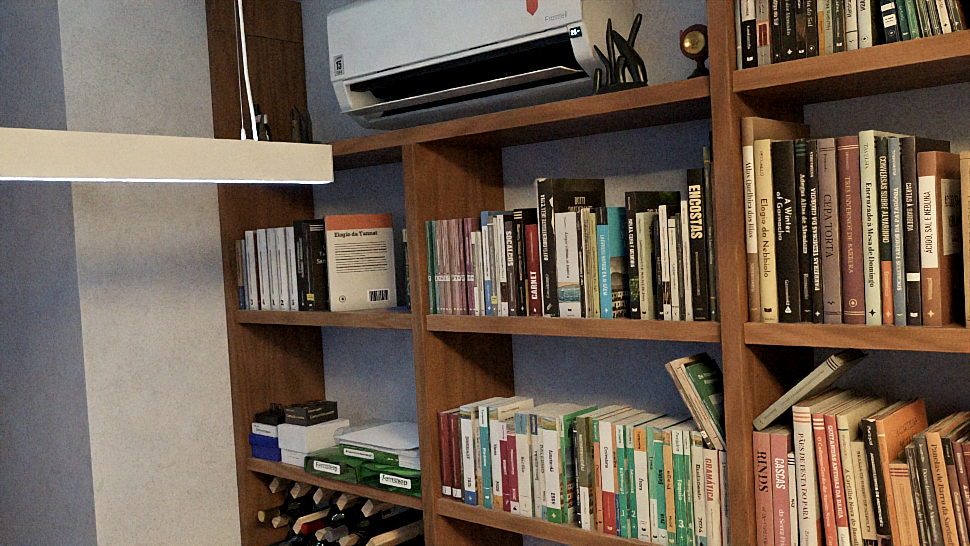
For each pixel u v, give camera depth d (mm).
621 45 1682
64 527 2358
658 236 1602
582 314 1723
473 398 2101
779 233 1451
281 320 2354
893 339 1328
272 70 2596
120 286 2285
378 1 2166
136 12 2328
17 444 2536
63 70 2186
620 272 1698
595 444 1716
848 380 1668
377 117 2368
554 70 1826
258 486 2539
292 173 1736
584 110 1670
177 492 2394
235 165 1640
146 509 2328
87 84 2230
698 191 1535
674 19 1858
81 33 2220
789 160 1433
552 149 2090
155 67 2365
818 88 1480
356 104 2315
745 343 1486
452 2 2005
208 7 2464
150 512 2336
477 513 1923
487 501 1914
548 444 1791
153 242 2354
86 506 2260
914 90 1559
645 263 1620
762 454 1491
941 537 1316
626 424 1678
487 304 1887
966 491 1287
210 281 2477
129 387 2299
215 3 2460
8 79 2409
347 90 2293
